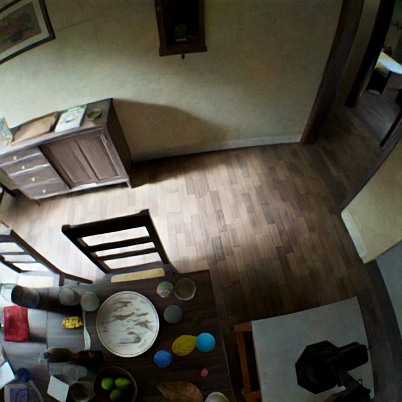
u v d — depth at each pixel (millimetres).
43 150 1441
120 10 1053
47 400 548
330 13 1173
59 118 1478
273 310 1448
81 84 1431
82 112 1463
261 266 1634
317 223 1814
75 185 1881
